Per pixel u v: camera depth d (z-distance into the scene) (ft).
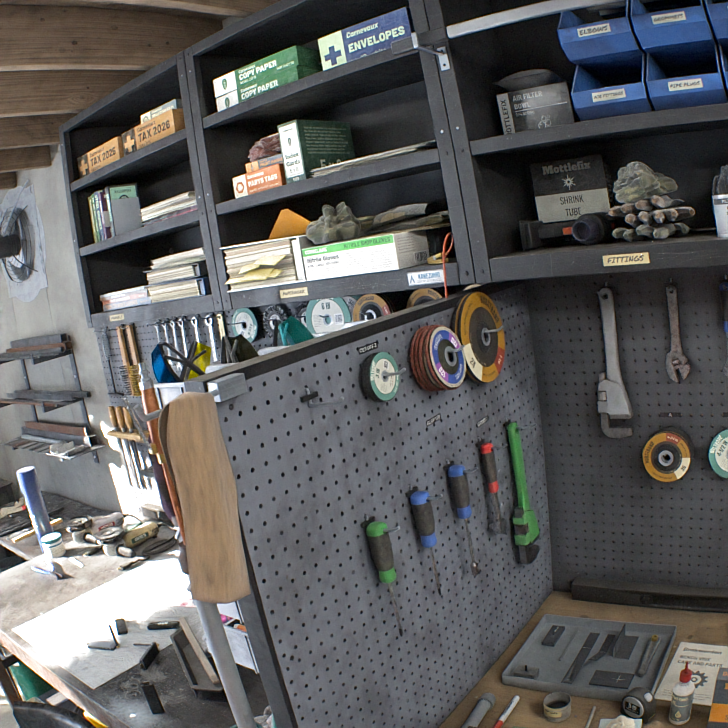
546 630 4.924
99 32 5.094
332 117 5.661
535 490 5.162
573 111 3.997
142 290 6.479
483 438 4.463
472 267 4.156
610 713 3.756
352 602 3.354
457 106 3.914
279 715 3.006
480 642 4.472
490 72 4.423
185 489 2.387
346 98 5.338
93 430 9.678
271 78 4.893
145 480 8.964
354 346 3.402
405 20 4.218
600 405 4.763
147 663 5.207
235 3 4.638
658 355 4.532
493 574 4.601
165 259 6.134
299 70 4.752
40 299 9.828
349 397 3.365
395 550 3.656
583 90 3.699
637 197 3.628
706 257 3.259
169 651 5.459
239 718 2.763
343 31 4.542
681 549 4.719
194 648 5.017
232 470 2.557
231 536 2.466
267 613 2.880
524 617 5.064
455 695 4.211
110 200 6.562
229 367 2.882
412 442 3.796
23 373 10.820
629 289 4.551
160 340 7.937
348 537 3.339
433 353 3.698
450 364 3.772
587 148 4.433
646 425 4.708
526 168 4.759
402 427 3.720
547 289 4.944
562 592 5.454
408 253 4.535
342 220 4.787
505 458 4.728
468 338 4.136
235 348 3.374
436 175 5.224
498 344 4.441
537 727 3.816
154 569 7.241
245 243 5.754
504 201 4.461
